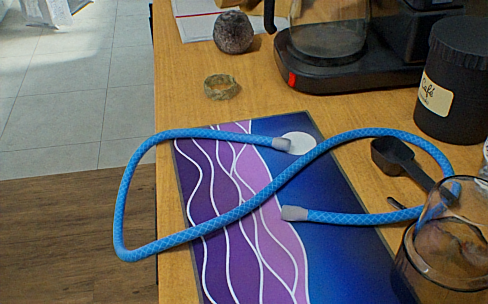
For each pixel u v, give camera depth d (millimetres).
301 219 507
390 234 503
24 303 1481
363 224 501
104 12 3181
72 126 2195
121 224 592
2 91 2438
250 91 723
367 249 485
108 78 2521
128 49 2769
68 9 2862
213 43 846
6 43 2853
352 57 716
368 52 732
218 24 787
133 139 2112
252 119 662
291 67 706
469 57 537
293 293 446
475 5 755
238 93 719
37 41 2867
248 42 799
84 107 2313
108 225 1724
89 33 2940
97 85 2468
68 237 1684
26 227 1723
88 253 1627
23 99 2377
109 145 2082
